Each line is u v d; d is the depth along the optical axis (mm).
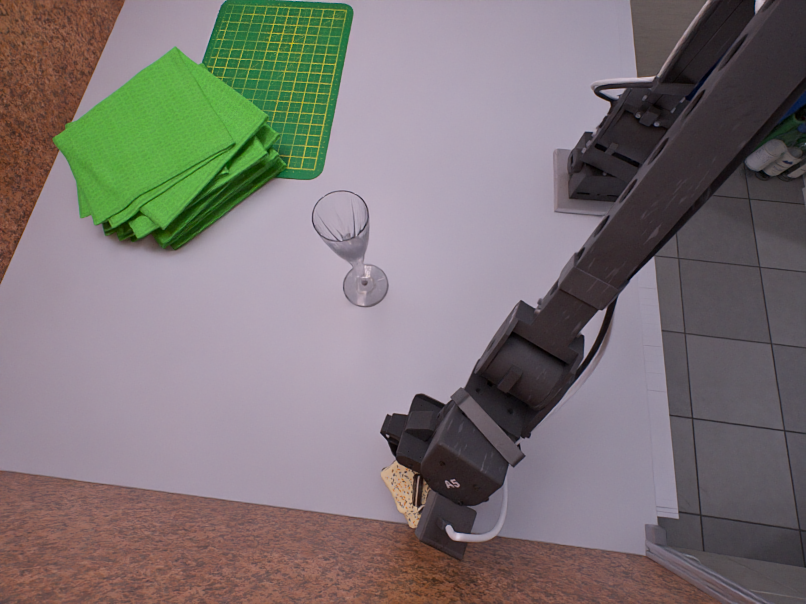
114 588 279
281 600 288
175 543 368
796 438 1348
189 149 585
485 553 435
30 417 568
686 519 1284
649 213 228
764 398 1391
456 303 600
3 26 604
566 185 640
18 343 603
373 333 590
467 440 307
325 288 614
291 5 801
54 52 687
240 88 739
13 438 560
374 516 515
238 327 599
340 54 757
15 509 408
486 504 515
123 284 627
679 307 1500
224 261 634
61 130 713
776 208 1613
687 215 249
